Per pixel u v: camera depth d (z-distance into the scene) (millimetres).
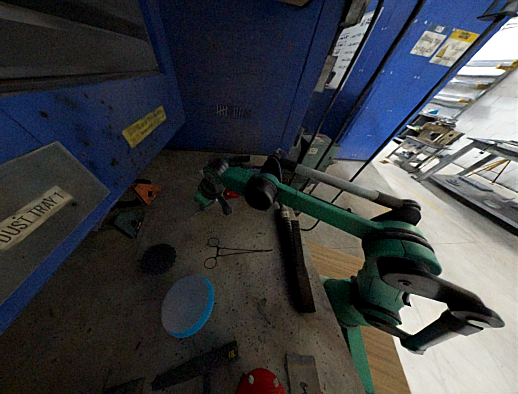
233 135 613
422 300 1079
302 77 468
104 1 212
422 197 2157
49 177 139
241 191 206
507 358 888
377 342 363
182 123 502
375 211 1785
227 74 449
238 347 212
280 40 400
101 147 196
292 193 193
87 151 177
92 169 184
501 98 2830
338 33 407
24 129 124
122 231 286
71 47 170
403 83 1853
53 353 189
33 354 186
